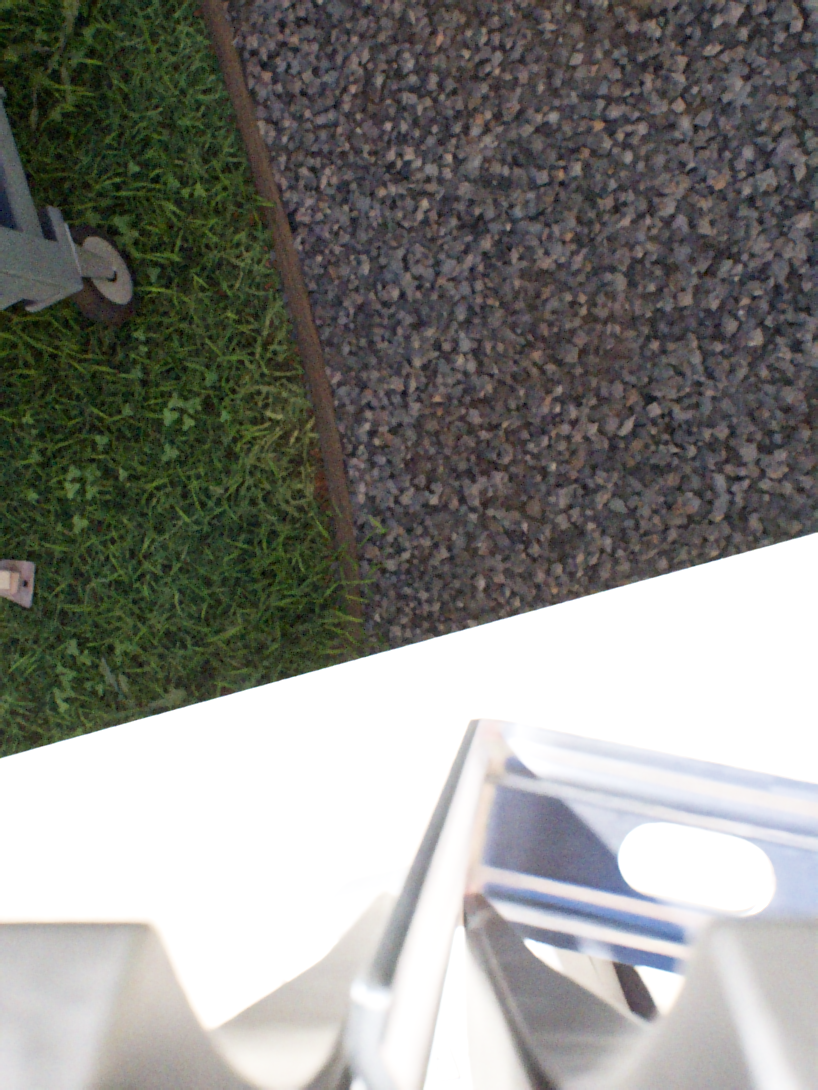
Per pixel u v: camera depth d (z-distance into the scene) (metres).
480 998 0.103
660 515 1.002
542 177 1.008
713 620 0.275
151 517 1.234
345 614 1.114
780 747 0.272
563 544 1.045
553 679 0.294
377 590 1.132
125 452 1.238
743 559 0.293
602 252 0.996
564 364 1.026
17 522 1.297
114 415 1.223
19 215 0.989
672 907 0.152
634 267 0.990
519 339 1.041
